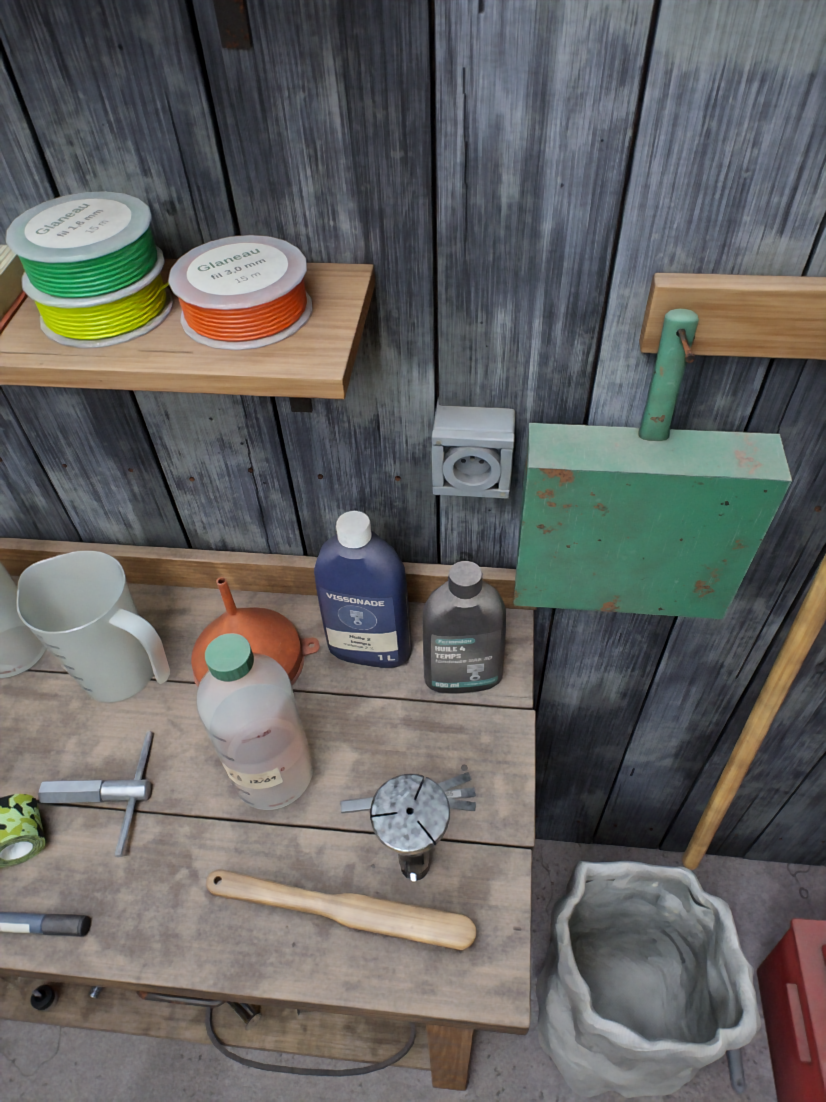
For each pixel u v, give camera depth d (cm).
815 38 53.8
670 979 147.3
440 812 70.0
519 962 74.7
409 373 78.6
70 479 95.5
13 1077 141.6
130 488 95.6
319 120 61.2
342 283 67.6
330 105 60.3
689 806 146.2
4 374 61.7
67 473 94.8
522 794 85.7
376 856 81.7
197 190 66.5
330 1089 139.0
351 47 57.2
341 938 76.5
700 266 67.0
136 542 103.5
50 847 83.3
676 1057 106.3
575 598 89.0
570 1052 123.9
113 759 89.8
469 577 80.3
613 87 57.4
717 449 74.0
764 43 54.3
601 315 71.6
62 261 56.8
